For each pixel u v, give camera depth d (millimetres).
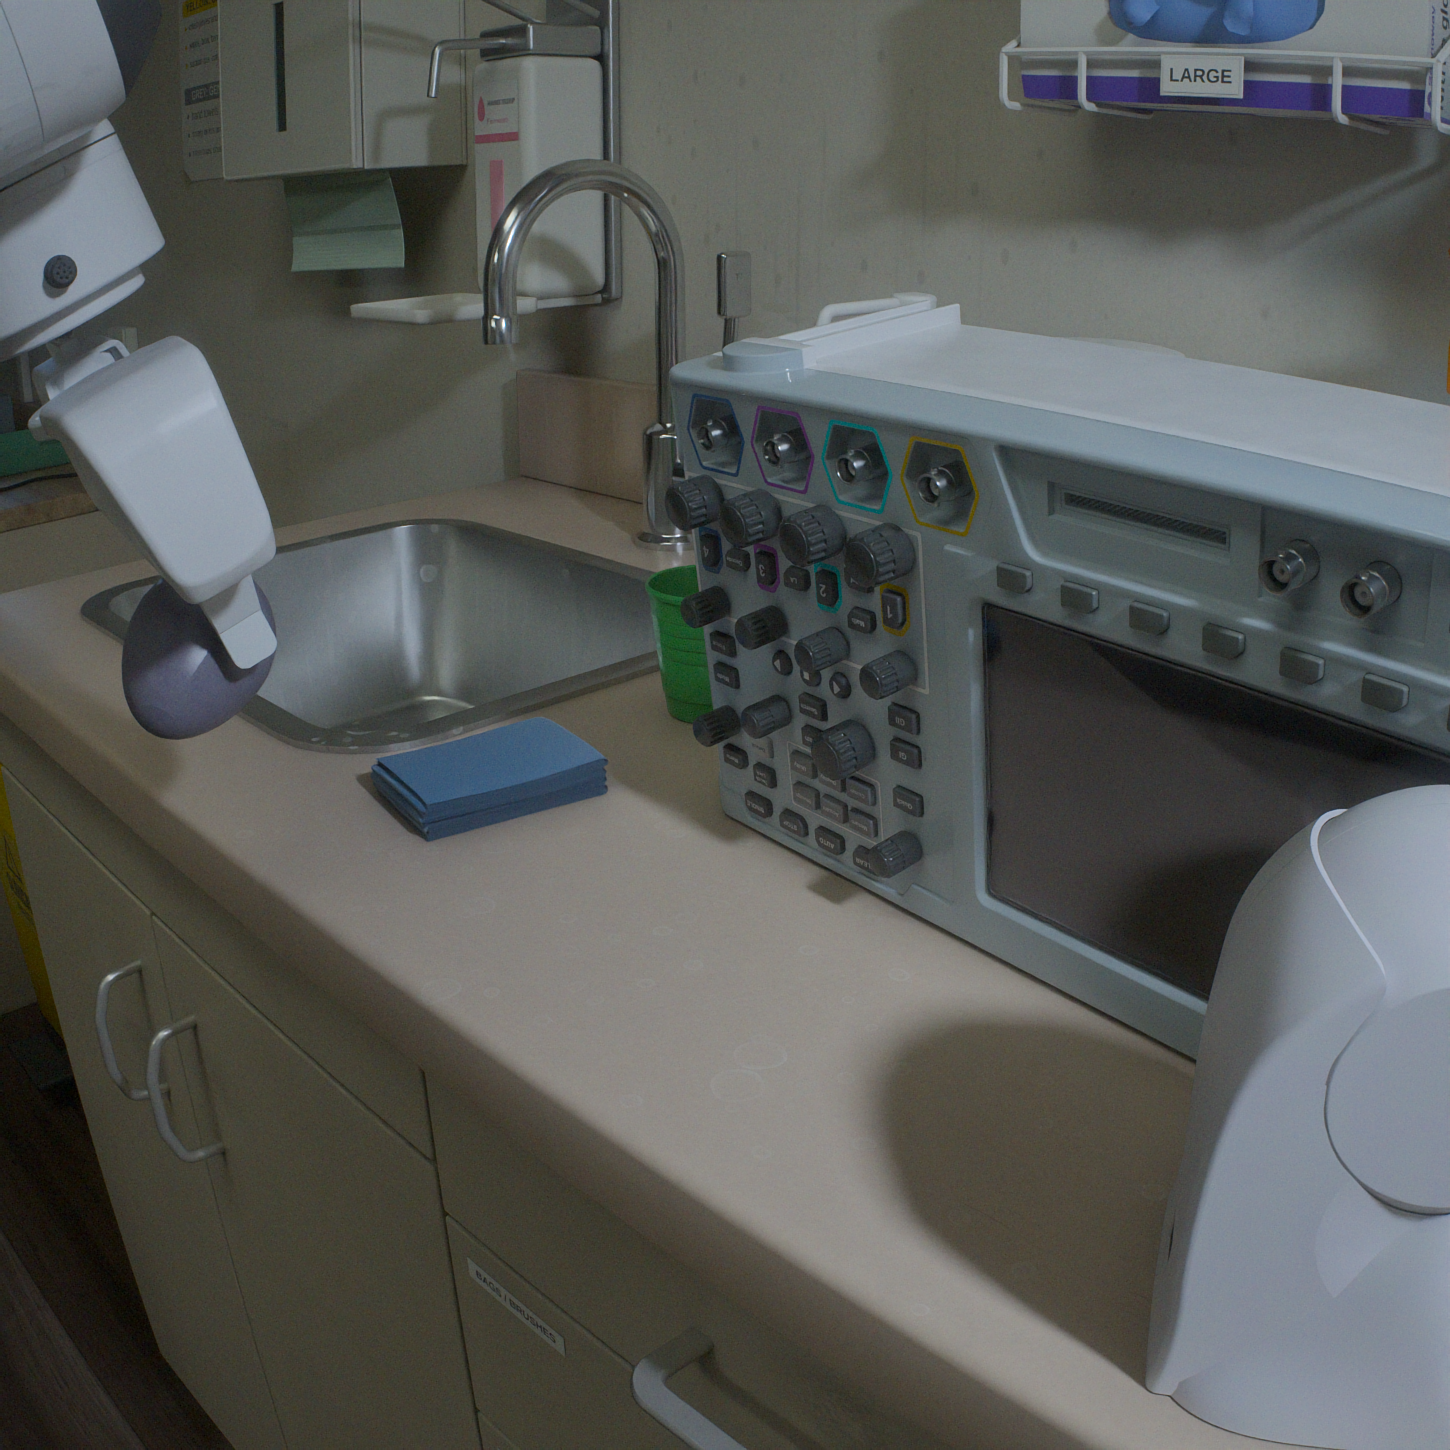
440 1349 661
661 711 741
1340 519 333
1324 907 278
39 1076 1727
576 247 1107
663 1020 476
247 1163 800
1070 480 408
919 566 468
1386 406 413
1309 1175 280
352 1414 816
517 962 510
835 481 487
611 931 532
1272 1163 282
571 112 1062
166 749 694
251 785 654
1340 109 604
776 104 978
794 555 490
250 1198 820
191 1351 1123
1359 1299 285
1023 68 732
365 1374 766
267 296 1601
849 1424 424
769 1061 454
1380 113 596
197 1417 1301
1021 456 419
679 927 535
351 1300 738
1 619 910
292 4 1184
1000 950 505
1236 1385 301
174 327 1819
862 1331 358
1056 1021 472
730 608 564
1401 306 702
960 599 456
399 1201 637
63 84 336
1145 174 791
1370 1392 286
